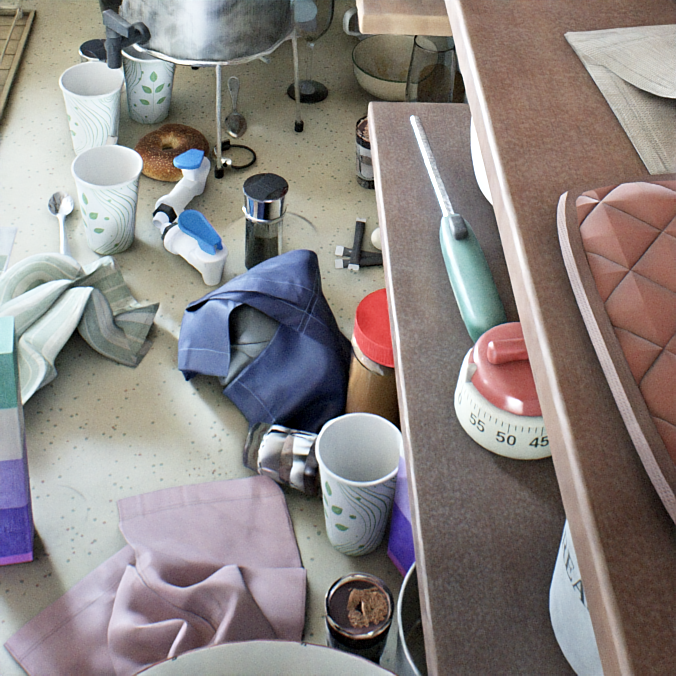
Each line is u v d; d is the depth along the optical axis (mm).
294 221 1502
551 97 534
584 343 407
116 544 1099
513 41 573
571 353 403
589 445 370
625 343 398
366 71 1707
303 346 1237
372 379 1154
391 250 873
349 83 1777
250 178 1386
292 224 1497
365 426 1116
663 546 342
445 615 632
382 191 930
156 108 1639
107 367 1277
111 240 1412
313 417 1228
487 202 929
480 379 719
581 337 410
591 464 364
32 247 1425
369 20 1043
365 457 1129
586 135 512
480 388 718
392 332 817
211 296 1246
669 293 417
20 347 1256
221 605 1016
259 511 1137
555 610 624
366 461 1131
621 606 325
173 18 1475
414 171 955
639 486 359
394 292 836
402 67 1805
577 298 417
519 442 713
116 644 1004
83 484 1151
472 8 597
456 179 950
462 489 701
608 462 365
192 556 1071
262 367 1232
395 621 1057
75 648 1008
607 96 535
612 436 374
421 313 821
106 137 1558
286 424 1228
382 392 1156
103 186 1360
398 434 1094
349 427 1114
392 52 1809
